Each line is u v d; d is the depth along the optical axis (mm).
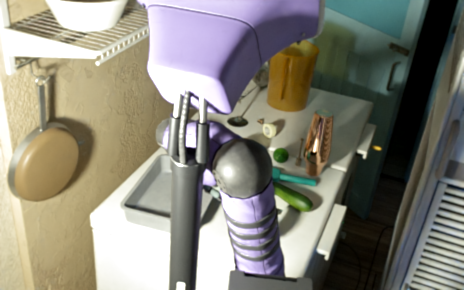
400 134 3949
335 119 2187
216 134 904
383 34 2591
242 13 709
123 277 1633
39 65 1482
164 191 1672
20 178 1452
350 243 2862
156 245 1507
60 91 1604
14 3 1331
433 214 1326
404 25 2474
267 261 989
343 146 2007
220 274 1482
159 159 1731
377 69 2690
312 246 1517
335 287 2579
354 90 2860
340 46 2872
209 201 1554
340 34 2835
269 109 2215
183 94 783
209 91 742
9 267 1662
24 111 1476
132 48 1934
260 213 893
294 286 864
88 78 1722
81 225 1933
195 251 927
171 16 731
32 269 1717
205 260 1460
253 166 831
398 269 1446
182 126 775
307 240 1535
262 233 927
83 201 1901
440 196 1296
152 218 1491
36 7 1409
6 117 1417
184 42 726
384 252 2823
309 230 1574
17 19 1356
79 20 1298
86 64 1692
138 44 1967
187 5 724
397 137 3906
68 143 1559
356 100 2358
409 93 4590
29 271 1723
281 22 757
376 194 3270
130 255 1571
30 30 1412
